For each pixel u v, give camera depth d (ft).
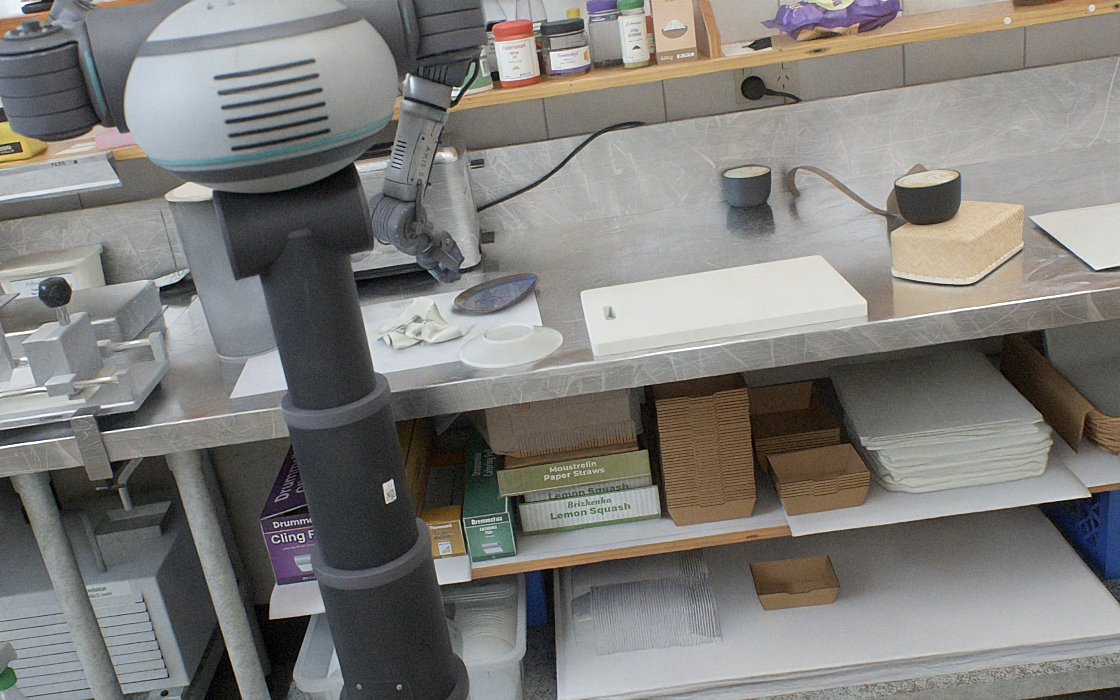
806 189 6.460
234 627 5.022
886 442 5.286
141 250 6.509
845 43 5.714
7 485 4.807
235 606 5.001
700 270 5.343
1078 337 6.158
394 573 3.817
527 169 6.402
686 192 6.480
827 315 4.481
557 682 5.490
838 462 5.438
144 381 4.726
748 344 4.439
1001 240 4.791
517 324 4.804
